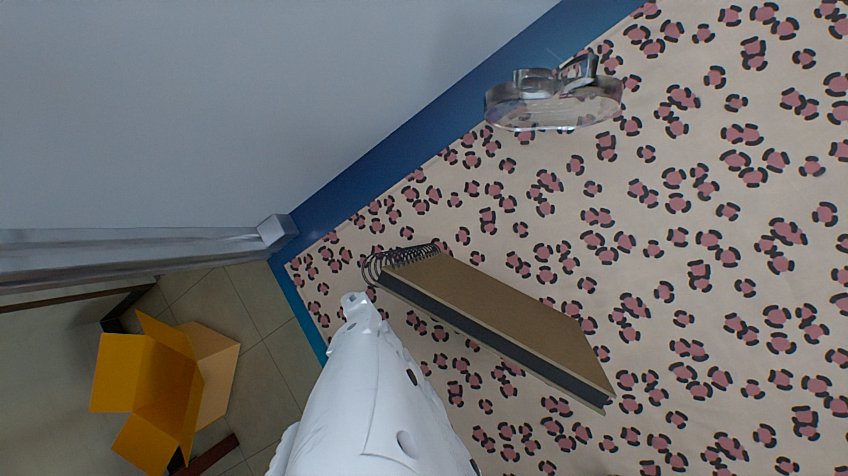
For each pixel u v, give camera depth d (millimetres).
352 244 499
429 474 68
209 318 1562
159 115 250
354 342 102
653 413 388
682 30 369
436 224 459
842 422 338
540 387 424
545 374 243
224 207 413
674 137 374
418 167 466
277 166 395
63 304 1374
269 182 417
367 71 331
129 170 281
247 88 271
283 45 253
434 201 459
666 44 374
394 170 476
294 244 531
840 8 330
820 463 344
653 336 386
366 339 103
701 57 365
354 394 77
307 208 521
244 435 1519
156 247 370
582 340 329
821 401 343
